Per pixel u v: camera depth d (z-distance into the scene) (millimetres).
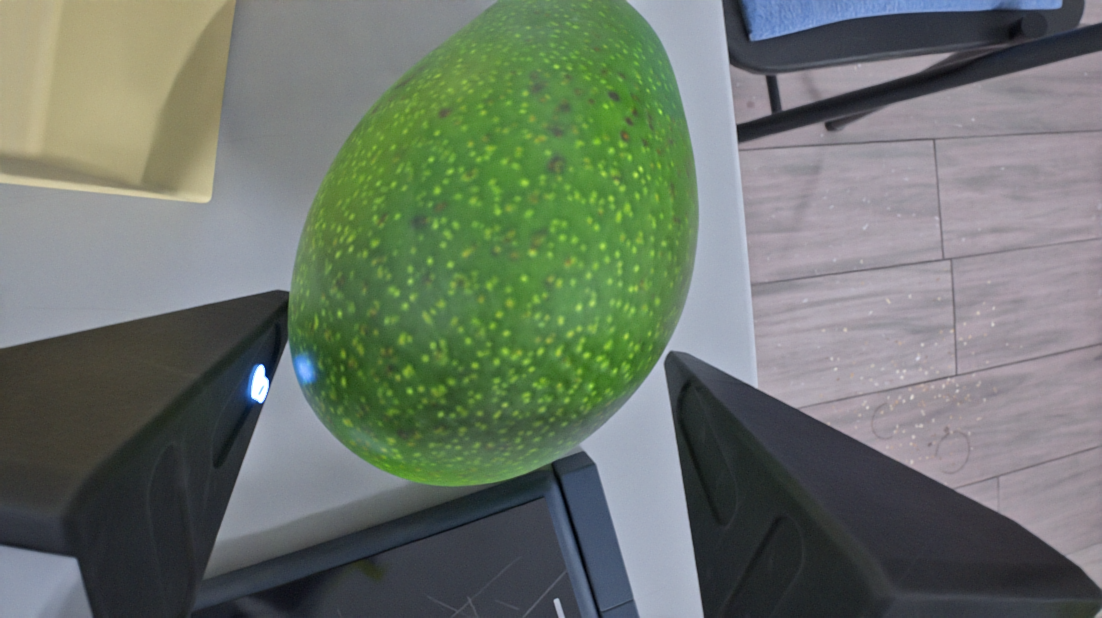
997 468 1032
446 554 118
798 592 58
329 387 73
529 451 76
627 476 135
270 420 120
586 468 123
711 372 98
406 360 67
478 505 120
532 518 121
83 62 66
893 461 74
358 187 73
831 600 53
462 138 70
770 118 613
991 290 1014
